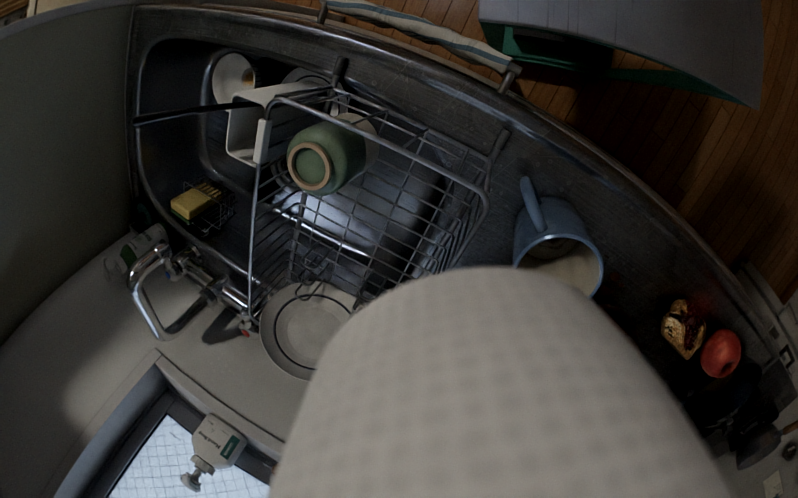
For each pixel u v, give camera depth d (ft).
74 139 0.997
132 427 1.153
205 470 1.090
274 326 1.208
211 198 1.648
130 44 1.020
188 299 1.695
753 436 1.085
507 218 1.042
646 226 0.870
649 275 0.953
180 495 1.059
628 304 1.047
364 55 0.869
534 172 0.926
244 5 1.687
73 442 0.713
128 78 1.153
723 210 2.633
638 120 2.662
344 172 0.823
